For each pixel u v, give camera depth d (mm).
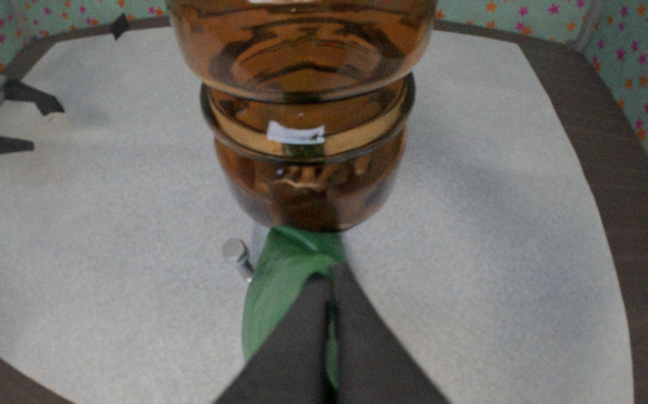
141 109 439
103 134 410
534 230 326
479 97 461
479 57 530
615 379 221
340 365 62
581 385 225
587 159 398
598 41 525
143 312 271
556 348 250
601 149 412
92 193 348
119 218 329
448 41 557
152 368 241
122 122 422
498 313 276
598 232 323
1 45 551
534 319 269
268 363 58
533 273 298
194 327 267
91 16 624
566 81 512
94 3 596
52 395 209
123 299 278
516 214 338
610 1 461
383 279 298
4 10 521
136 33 590
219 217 337
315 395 51
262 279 190
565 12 541
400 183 366
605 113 465
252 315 155
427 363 252
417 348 259
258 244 319
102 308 269
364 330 69
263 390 50
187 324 268
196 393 233
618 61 471
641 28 389
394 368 56
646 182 375
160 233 322
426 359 254
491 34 594
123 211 335
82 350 241
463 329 269
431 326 271
